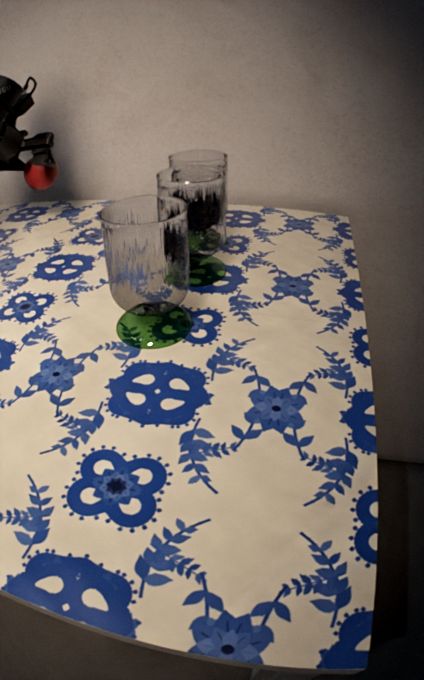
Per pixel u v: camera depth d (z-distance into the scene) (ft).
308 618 0.804
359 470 1.133
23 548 0.943
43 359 1.543
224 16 2.063
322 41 2.032
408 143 2.303
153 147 2.783
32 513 1.031
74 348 1.592
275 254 2.173
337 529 0.990
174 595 0.867
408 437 3.853
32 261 2.206
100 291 1.915
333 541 0.964
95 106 2.654
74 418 1.312
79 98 2.630
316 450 1.200
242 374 1.465
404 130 2.257
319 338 1.614
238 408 1.342
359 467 1.141
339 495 1.073
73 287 1.955
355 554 0.927
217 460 1.185
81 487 1.108
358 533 0.974
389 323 3.173
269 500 1.075
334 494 1.077
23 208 2.975
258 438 1.244
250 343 1.596
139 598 0.858
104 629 0.787
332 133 2.423
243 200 2.887
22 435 1.250
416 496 3.745
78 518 1.029
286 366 1.492
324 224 2.516
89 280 2.000
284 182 2.729
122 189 3.046
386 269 2.911
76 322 1.727
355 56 2.038
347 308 1.775
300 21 1.976
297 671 0.746
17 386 1.427
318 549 0.950
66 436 1.253
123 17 2.167
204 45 2.229
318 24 1.960
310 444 1.219
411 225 2.649
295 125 2.456
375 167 2.481
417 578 3.036
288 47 2.119
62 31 2.280
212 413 1.327
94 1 2.096
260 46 2.158
